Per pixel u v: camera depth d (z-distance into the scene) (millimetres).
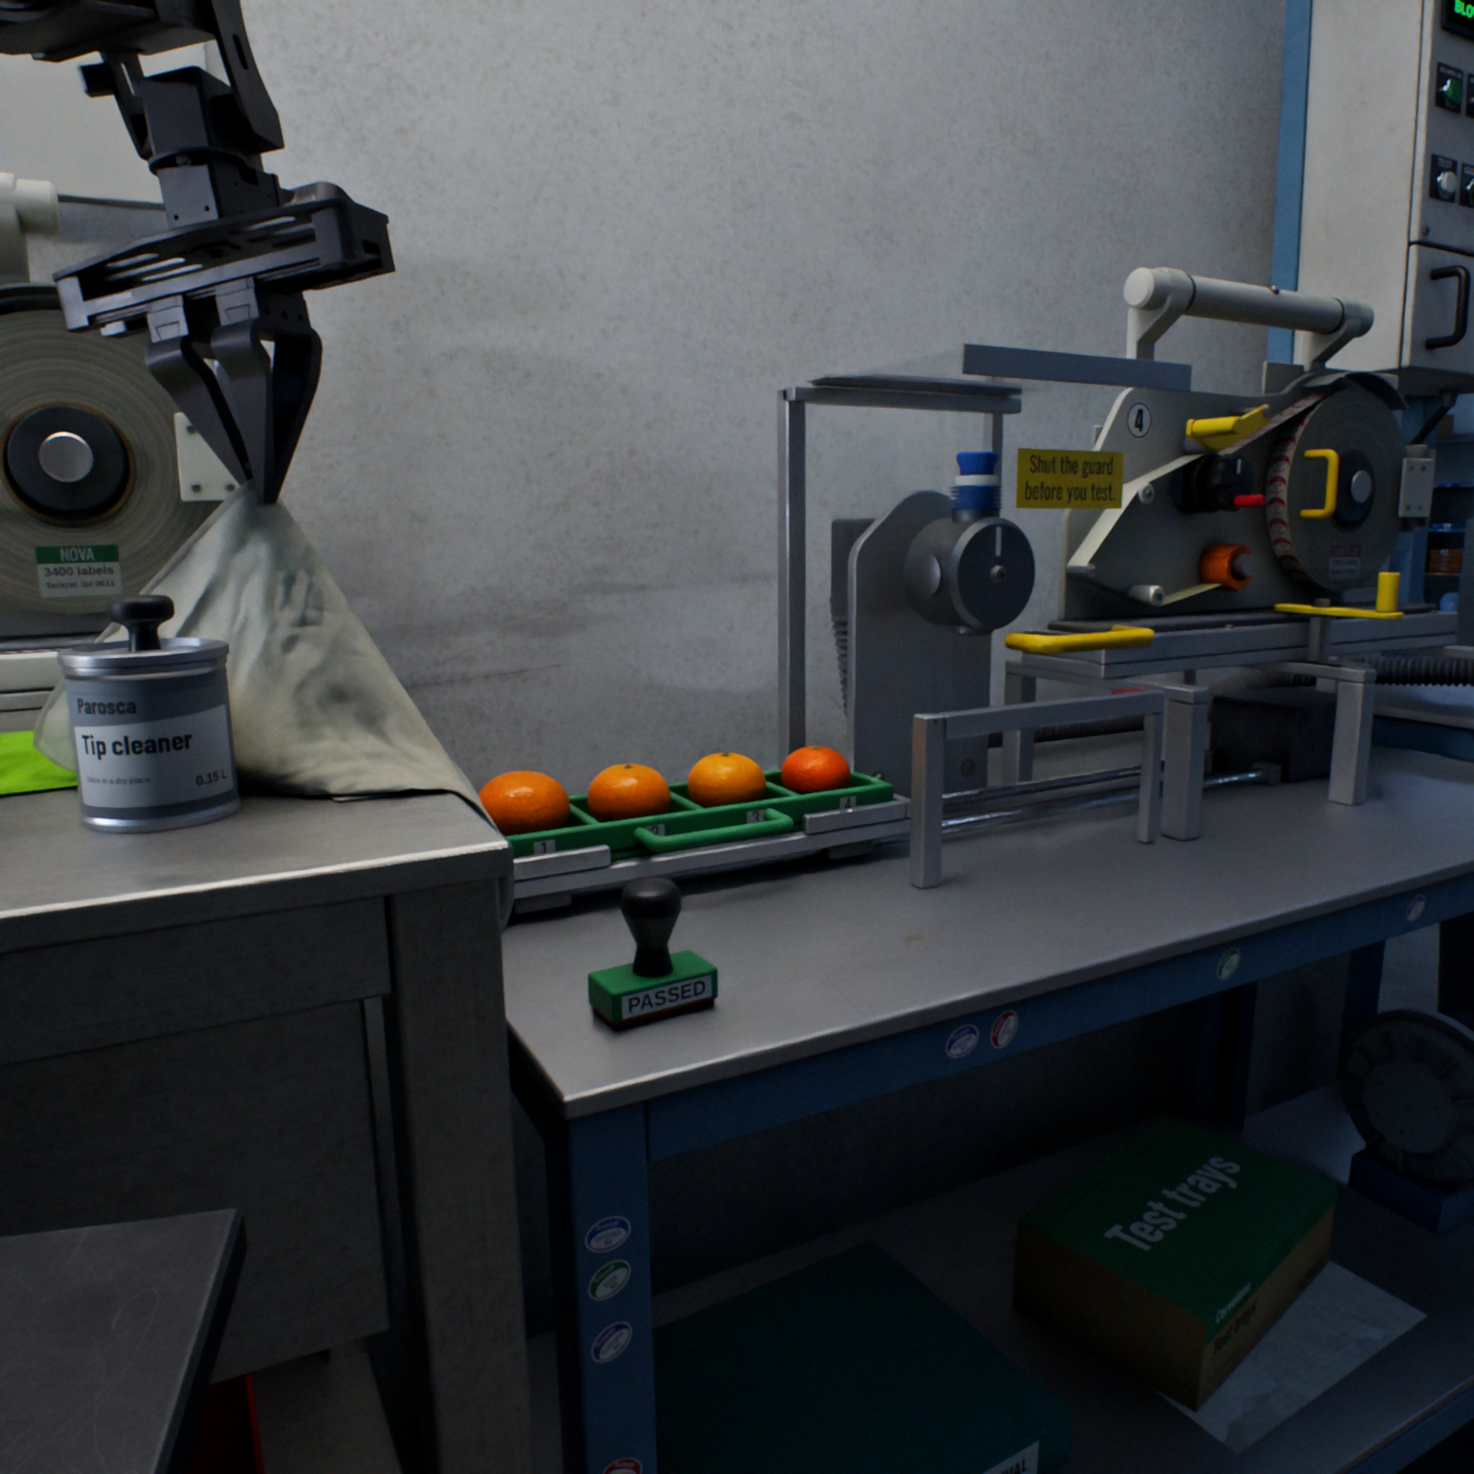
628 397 1036
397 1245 1066
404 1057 397
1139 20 1246
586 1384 527
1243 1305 1004
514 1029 558
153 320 466
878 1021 565
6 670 687
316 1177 410
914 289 1163
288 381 491
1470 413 7938
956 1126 1393
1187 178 1318
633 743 1097
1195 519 1023
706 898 751
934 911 720
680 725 1118
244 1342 407
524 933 689
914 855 766
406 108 905
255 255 491
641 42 986
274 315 466
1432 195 1168
